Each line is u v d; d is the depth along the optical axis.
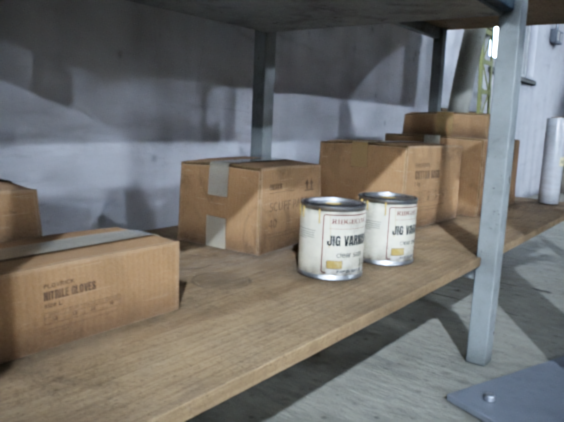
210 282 0.824
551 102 4.140
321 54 1.731
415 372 1.043
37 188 1.055
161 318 0.669
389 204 0.951
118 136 1.185
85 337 0.599
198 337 0.617
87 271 0.591
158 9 1.223
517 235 1.300
